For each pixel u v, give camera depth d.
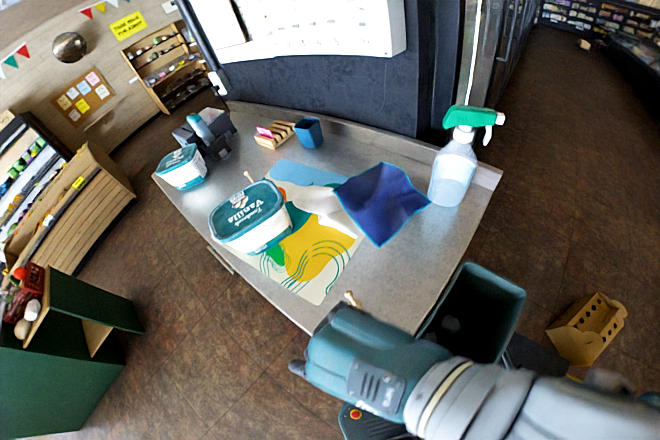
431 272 0.432
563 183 1.448
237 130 0.883
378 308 0.413
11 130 1.455
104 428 0.892
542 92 2.253
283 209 0.467
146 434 0.900
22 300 0.627
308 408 0.997
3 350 0.435
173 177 0.663
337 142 0.701
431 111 0.567
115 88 3.053
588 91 2.229
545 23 5.651
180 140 0.784
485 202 0.493
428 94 0.498
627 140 1.562
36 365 0.596
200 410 1.020
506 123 1.946
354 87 0.543
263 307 1.366
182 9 0.520
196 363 1.203
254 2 0.364
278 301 0.453
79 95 2.498
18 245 1.261
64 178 1.581
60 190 1.583
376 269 0.456
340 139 0.707
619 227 1.124
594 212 1.250
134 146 3.539
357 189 0.559
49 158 2.463
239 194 0.476
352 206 0.520
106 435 0.859
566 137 1.724
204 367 1.184
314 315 0.426
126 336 1.361
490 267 1.248
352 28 0.335
